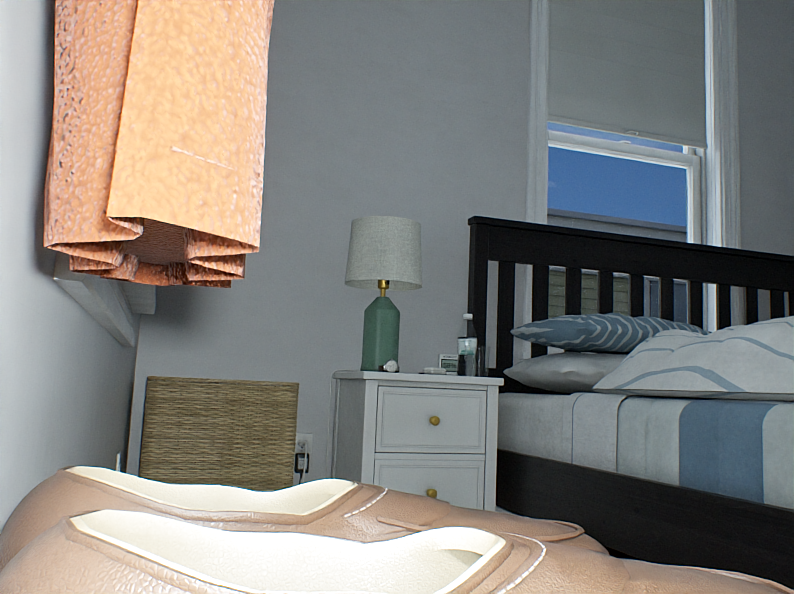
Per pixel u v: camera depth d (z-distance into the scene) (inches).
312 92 97.75
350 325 95.92
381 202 99.19
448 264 101.37
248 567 9.35
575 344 84.86
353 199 97.96
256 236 9.43
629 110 116.46
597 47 115.87
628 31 118.24
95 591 6.60
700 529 54.96
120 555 6.77
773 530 48.58
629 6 118.92
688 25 122.45
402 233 88.10
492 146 105.63
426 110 102.87
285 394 76.52
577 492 71.07
